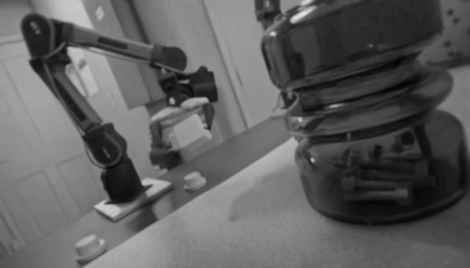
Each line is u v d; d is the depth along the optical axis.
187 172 0.784
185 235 0.443
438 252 0.254
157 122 0.589
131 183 0.681
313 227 0.352
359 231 0.317
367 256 0.277
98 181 3.131
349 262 0.279
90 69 2.351
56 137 2.915
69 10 2.170
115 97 2.193
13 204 2.683
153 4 1.358
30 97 2.799
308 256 0.303
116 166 0.667
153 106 1.784
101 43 0.625
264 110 1.581
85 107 0.647
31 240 2.753
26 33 0.586
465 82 0.677
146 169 2.327
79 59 2.439
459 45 0.965
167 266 0.378
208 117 0.550
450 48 0.985
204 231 0.433
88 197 3.069
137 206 0.642
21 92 2.761
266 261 0.319
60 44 0.629
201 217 0.484
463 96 0.599
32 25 0.584
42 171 2.839
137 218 0.589
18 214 2.702
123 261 0.433
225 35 1.441
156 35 1.444
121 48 0.631
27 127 2.772
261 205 0.448
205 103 0.597
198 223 0.467
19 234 2.689
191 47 1.318
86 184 3.062
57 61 0.627
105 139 0.641
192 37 1.323
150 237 0.478
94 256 0.485
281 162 0.602
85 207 3.048
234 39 1.475
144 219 0.571
